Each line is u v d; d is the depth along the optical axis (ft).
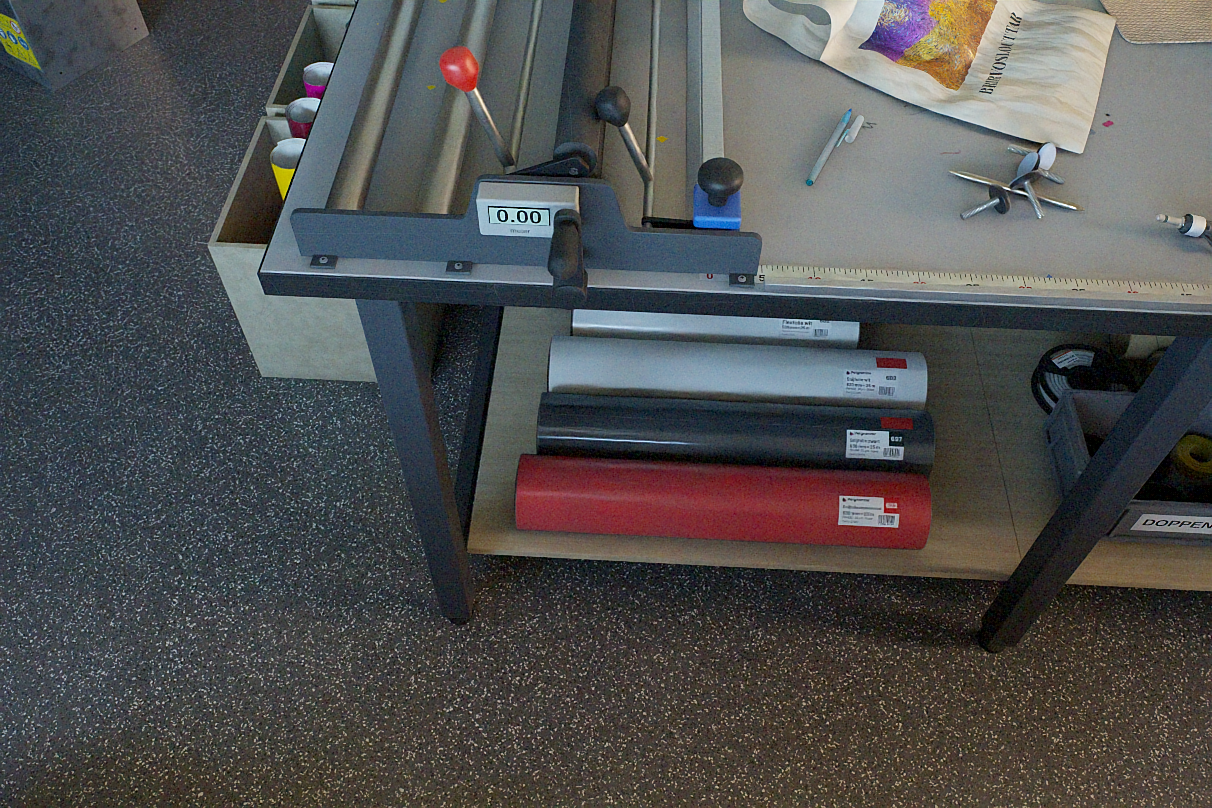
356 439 6.388
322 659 5.501
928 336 6.177
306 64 7.158
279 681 5.423
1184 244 3.282
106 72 8.692
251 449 6.333
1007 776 5.160
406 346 3.723
